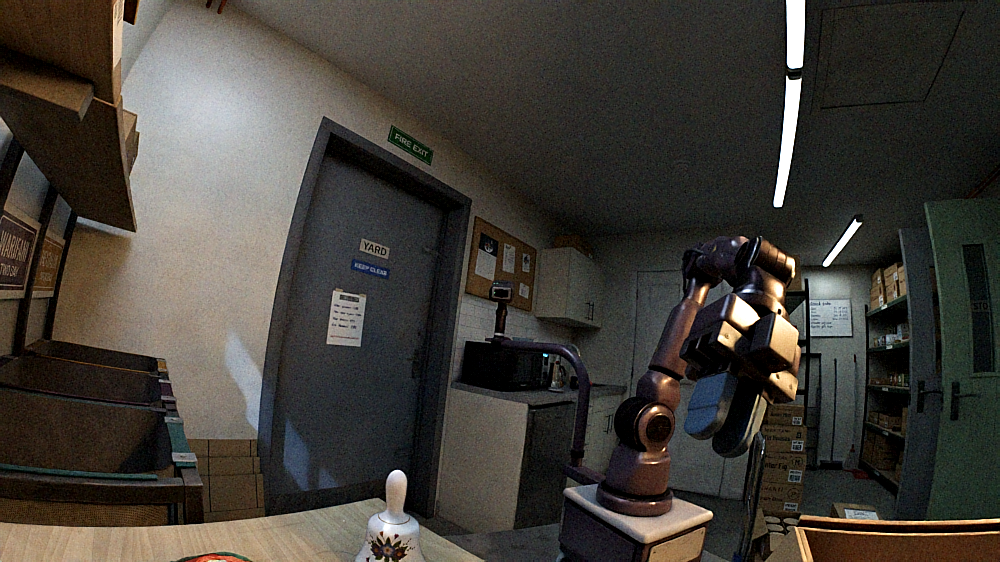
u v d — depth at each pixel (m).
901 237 1.398
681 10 1.042
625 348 3.279
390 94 1.793
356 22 1.279
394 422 2.023
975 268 1.044
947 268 0.976
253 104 1.248
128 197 0.541
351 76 1.639
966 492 0.677
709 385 0.245
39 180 0.437
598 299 3.405
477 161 2.469
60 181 0.439
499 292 0.906
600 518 0.480
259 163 1.295
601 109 1.741
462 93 1.755
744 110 1.480
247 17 1.159
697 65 1.292
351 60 1.522
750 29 1.020
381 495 1.896
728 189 2.285
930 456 1.044
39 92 0.133
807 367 2.280
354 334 1.843
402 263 2.125
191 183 1.071
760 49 1.095
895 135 1.201
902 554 0.095
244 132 1.230
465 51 1.449
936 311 1.805
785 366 0.213
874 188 1.711
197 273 1.101
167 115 0.964
